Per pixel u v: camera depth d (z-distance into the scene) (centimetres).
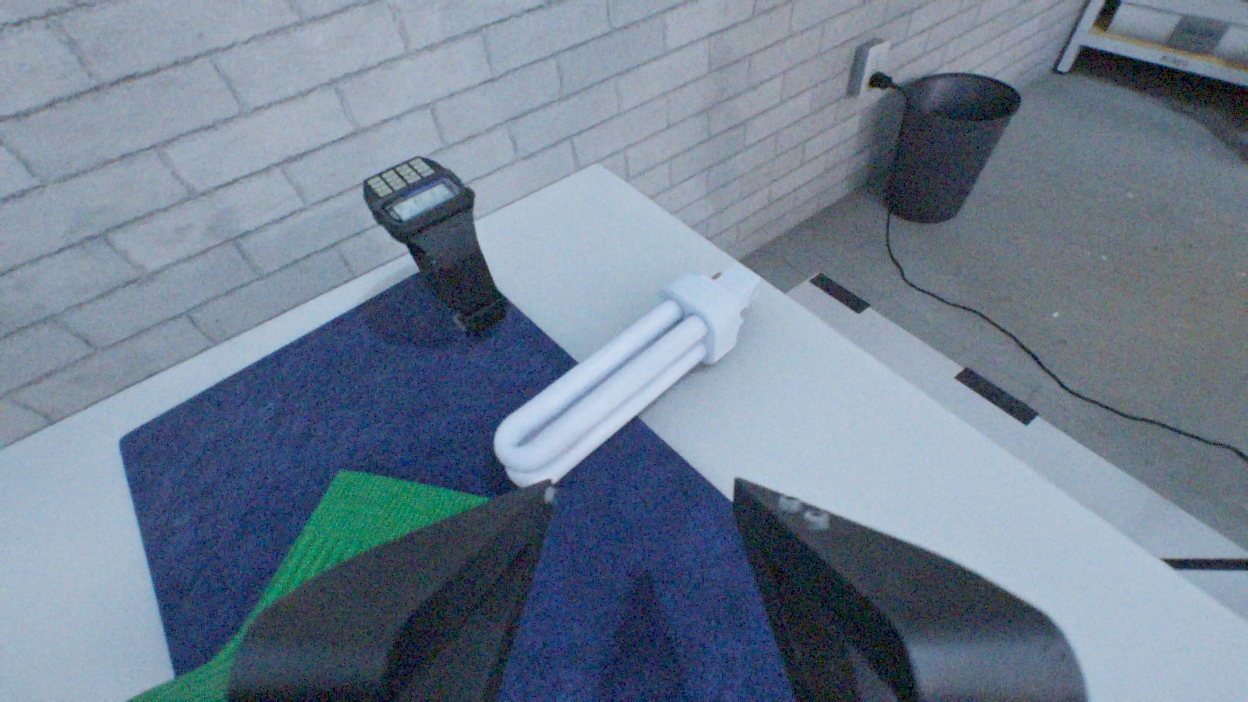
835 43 119.4
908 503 19.6
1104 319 123.3
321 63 66.7
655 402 23.5
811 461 21.0
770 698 15.9
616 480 20.9
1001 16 153.4
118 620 19.9
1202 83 179.6
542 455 19.1
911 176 142.1
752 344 25.0
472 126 82.6
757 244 149.7
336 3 64.1
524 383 24.5
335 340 27.5
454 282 22.9
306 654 6.5
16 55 52.1
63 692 18.5
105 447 25.2
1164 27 168.5
